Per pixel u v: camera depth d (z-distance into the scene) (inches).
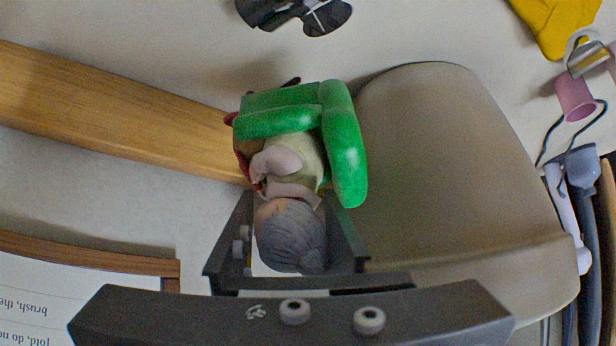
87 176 8.53
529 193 6.17
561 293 4.59
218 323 2.05
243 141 6.59
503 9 6.60
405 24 7.77
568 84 8.64
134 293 2.30
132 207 9.47
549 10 5.42
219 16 7.36
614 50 6.25
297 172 5.80
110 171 9.21
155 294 2.34
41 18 5.75
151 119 9.72
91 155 8.80
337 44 8.71
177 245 10.28
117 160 9.50
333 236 4.65
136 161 10.04
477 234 5.74
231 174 11.61
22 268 5.78
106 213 8.71
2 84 5.75
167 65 9.10
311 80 10.49
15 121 6.24
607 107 10.41
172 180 10.91
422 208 6.63
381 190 7.64
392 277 2.98
